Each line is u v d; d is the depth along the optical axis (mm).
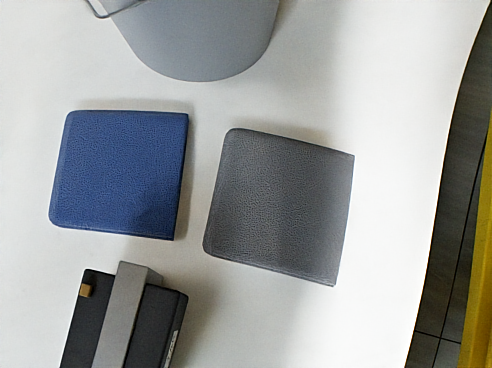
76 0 540
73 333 423
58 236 535
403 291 380
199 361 467
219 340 459
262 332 442
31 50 563
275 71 437
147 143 479
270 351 438
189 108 478
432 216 367
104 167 498
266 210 428
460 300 497
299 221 414
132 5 311
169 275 483
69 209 513
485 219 396
